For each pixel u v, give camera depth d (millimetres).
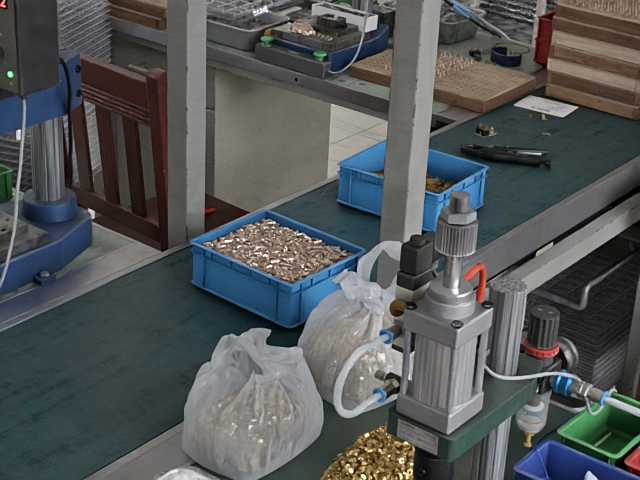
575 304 2752
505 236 2333
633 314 2895
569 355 1542
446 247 1288
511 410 1429
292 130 3678
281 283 1966
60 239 2122
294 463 1689
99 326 1984
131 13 3409
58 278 2116
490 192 2511
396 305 1344
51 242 2110
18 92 1889
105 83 2625
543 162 2635
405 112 1880
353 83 3053
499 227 2369
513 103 2976
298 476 1664
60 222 2178
